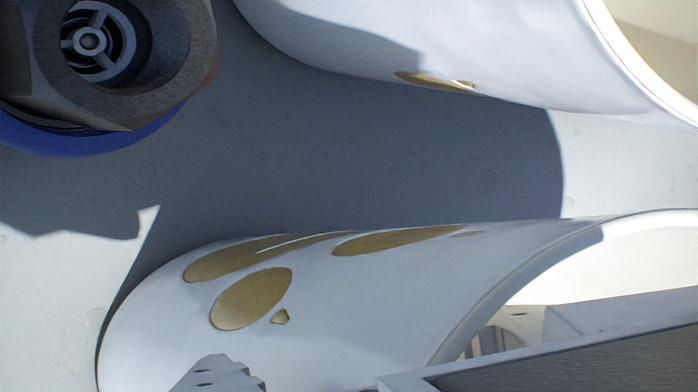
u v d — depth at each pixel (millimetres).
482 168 330
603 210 349
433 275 210
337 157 311
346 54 274
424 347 194
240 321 241
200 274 270
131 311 278
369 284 220
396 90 317
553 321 171
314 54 287
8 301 277
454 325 192
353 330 211
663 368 108
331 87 309
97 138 252
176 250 294
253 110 301
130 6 249
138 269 290
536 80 229
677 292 173
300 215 308
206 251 283
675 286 247
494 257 205
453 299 199
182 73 242
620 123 350
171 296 270
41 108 242
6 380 278
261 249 268
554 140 340
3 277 276
